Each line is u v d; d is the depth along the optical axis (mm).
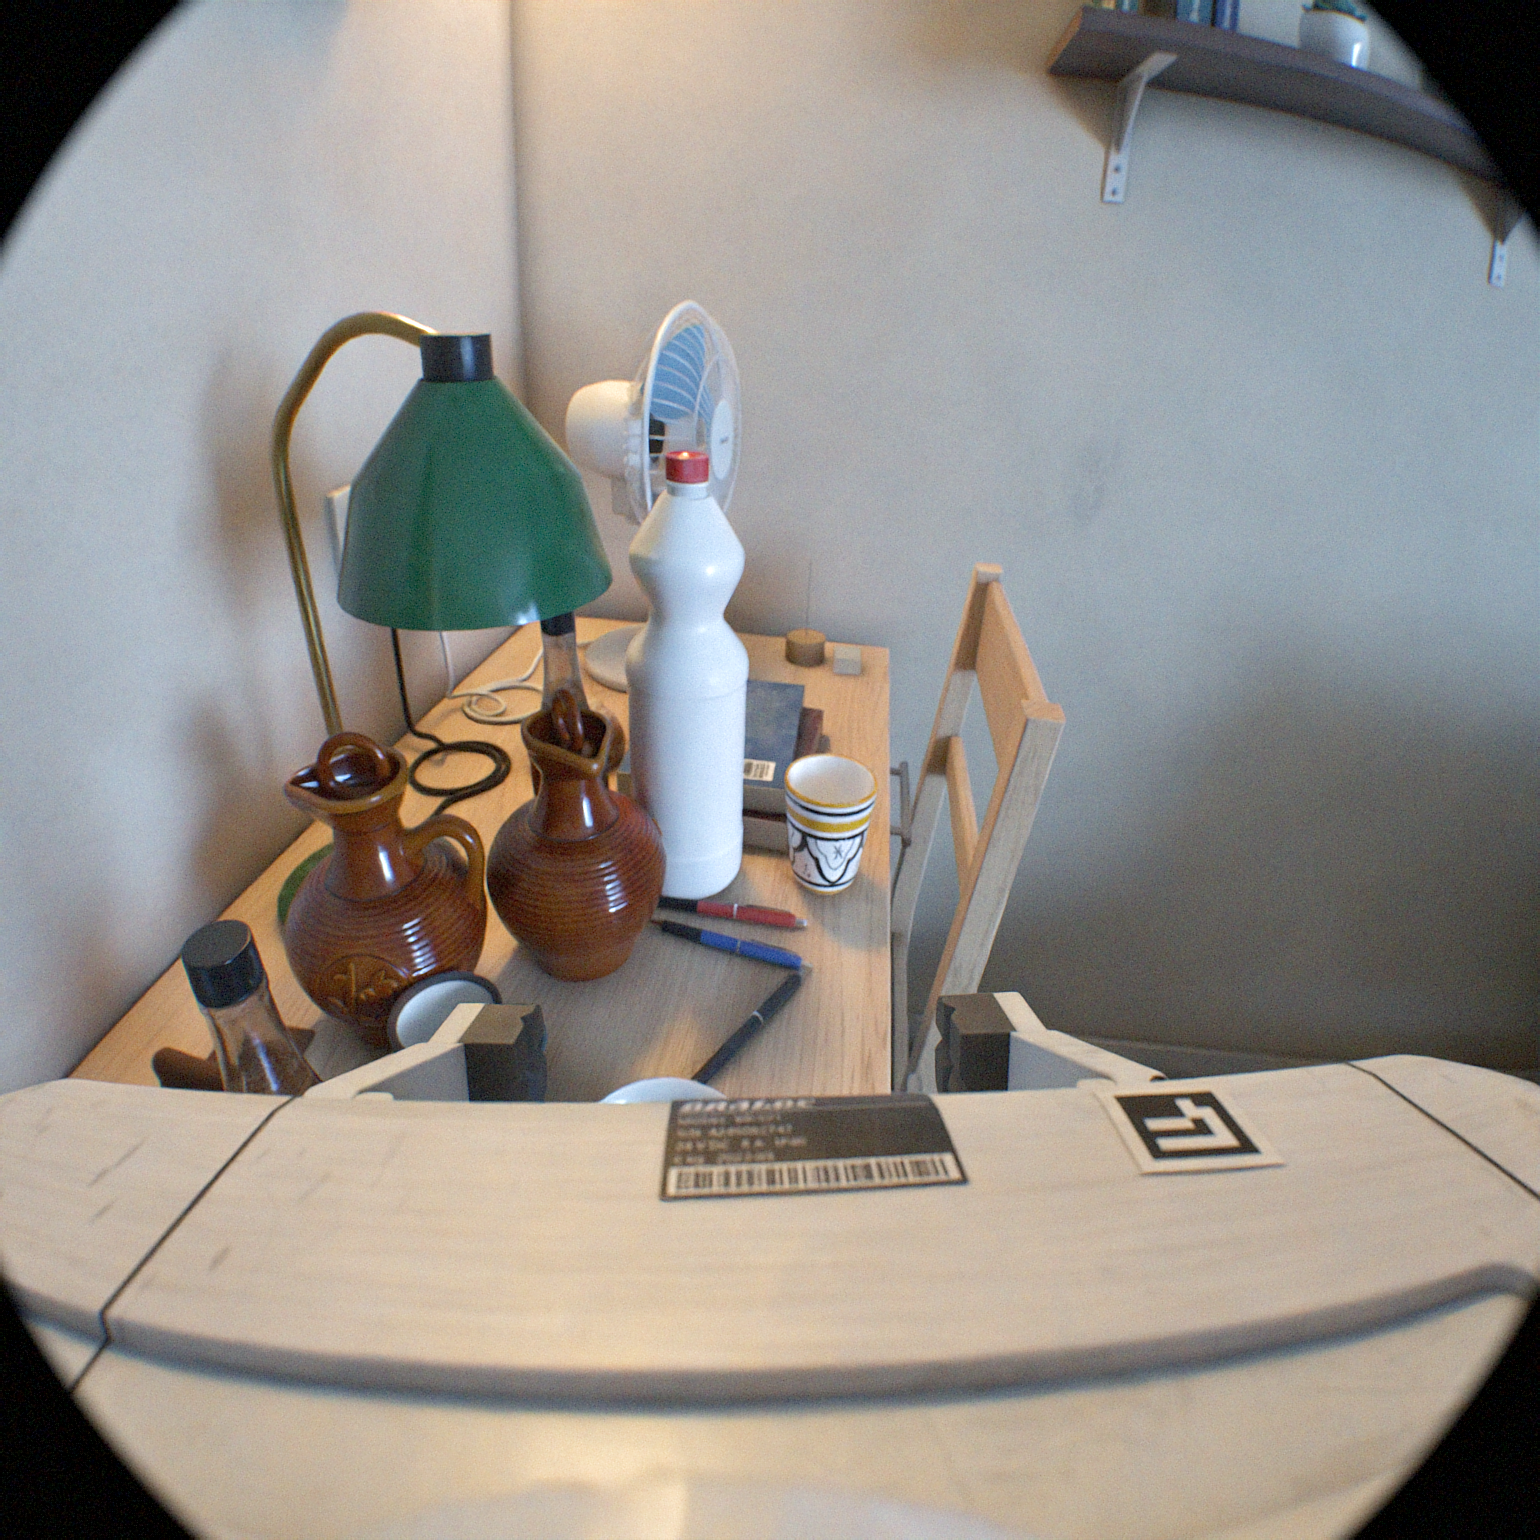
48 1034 448
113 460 466
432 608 427
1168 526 1051
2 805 410
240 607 604
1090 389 993
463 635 986
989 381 1006
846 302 989
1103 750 1203
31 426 400
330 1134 83
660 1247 68
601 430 901
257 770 642
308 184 607
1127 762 1206
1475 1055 1358
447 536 421
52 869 449
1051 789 1243
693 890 637
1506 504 959
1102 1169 77
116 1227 65
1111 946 1355
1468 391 910
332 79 607
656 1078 467
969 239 939
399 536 421
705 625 566
